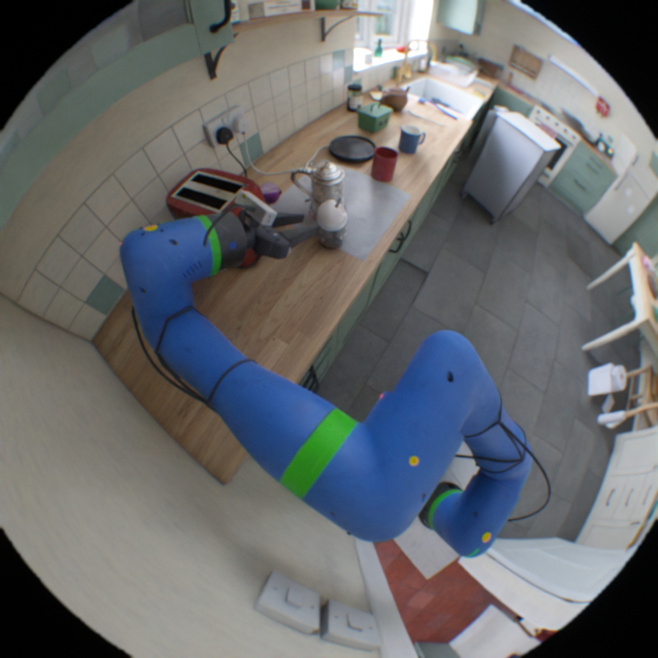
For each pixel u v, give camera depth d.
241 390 0.302
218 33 0.195
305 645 0.151
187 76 0.402
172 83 0.386
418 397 0.280
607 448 1.186
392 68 1.095
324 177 0.582
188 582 0.181
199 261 0.344
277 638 0.150
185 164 0.602
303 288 0.646
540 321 1.575
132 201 0.525
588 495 1.075
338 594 0.303
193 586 0.179
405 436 0.252
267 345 0.597
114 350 0.595
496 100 1.647
